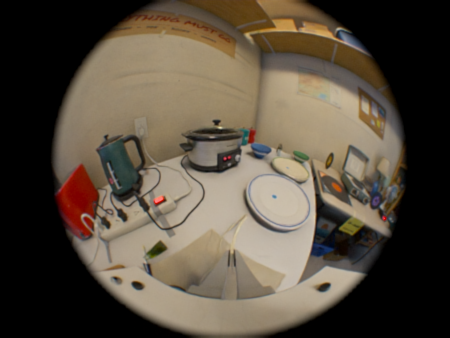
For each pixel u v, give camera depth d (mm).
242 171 443
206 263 112
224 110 717
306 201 245
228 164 415
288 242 151
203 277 77
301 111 758
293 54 406
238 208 259
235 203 276
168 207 201
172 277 56
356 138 306
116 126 192
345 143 459
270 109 1005
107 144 104
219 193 308
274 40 298
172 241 140
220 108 676
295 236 162
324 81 367
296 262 91
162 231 153
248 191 286
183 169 408
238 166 482
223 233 186
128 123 247
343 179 366
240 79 670
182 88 390
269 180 363
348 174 348
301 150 914
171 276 57
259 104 1073
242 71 631
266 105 1018
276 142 1112
